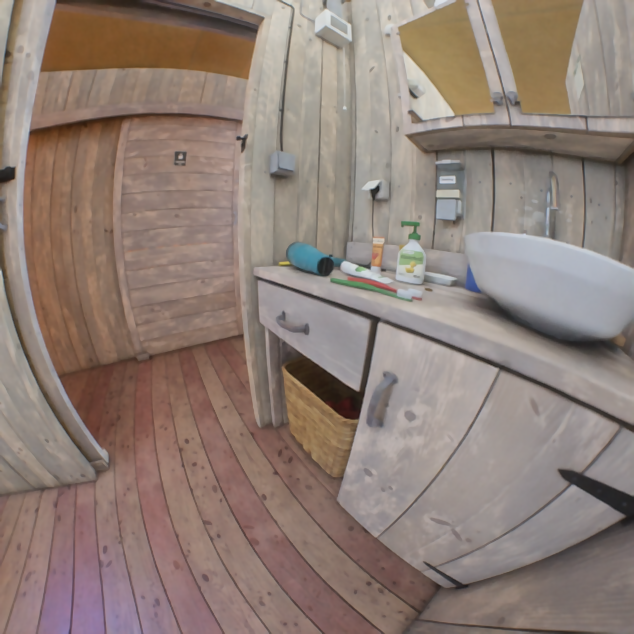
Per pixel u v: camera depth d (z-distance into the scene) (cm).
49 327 86.2
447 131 37.0
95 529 26.6
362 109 65.3
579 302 11.6
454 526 22.9
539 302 16.9
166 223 126.9
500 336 19.5
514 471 16.1
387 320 34.0
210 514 52.0
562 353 14.5
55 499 25.6
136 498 47.8
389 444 35.1
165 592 18.9
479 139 34.4
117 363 131.7
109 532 29.0
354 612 21.5
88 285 104.6
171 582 22.9
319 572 36.1
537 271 15.5
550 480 11.0
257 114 50.2
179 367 139.2
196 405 106.0
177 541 38.2
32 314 30.6
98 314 115.1
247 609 21.4
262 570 35.5
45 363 35.3
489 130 28.3
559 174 22.5
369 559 39.4
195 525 46.3
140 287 129.0
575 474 8.1
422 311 27.4
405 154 60.0
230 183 145.0
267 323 68.4
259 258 70.7
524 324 23.0
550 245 12.8
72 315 99.9
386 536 38.9
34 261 66.2
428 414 27.8
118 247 109.4
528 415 15.6
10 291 22.2
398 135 58.9
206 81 94.1
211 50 68.1
